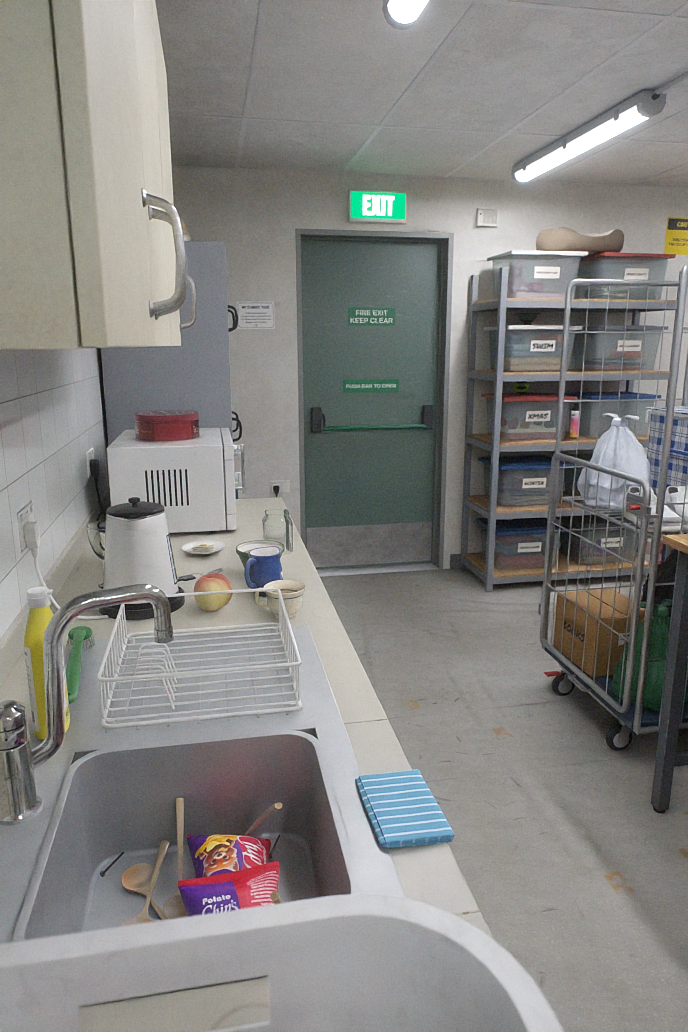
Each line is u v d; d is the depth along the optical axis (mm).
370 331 4333
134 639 1323
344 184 4010
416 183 4083
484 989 397
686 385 2908
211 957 420
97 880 958
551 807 2265
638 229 4395
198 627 1412
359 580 4448
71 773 926
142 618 1449
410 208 4109
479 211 4155
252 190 3927
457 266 4237
